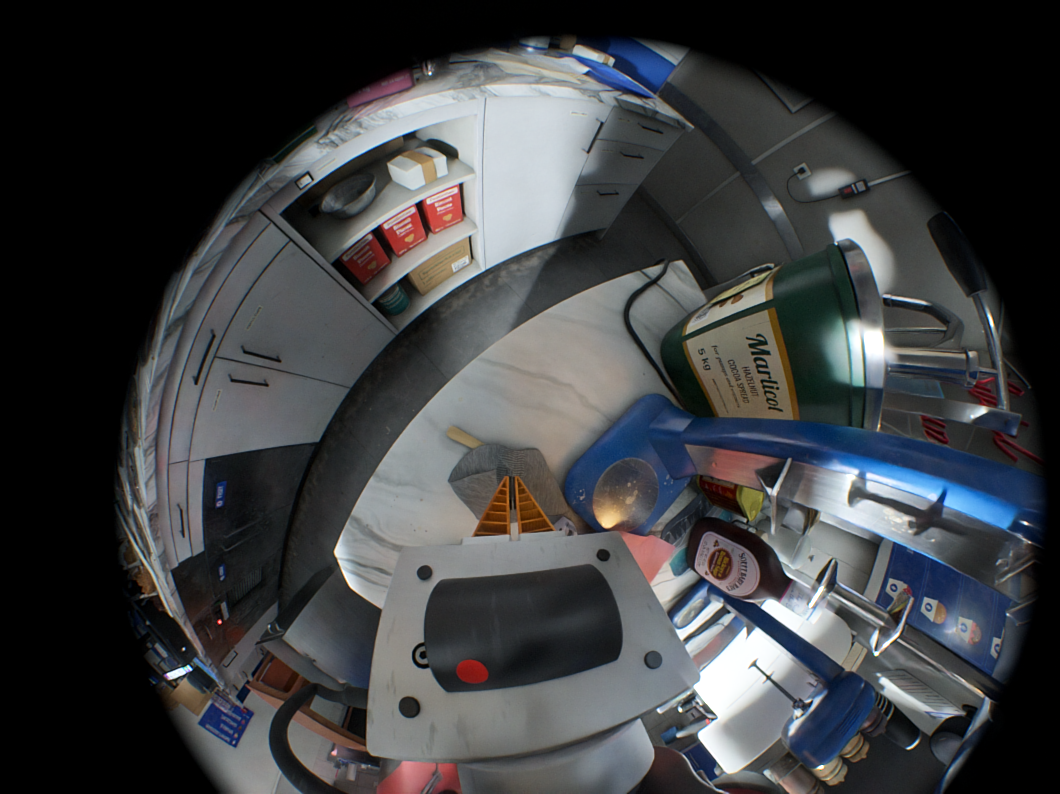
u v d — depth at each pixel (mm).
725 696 289
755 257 536
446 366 751
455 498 177
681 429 179
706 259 818
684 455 193
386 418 708
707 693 323
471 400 156
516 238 436
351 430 634
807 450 75
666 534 298
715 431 145
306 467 511
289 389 201
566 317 156
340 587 639
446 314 646
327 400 408
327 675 392
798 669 214
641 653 52
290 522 508
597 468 198
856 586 205
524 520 126
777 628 235
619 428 195
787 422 94
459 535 189
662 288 172
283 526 415
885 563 154
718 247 655
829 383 66
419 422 143
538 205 289
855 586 207
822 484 74
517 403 172
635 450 207
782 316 65
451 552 69
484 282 640
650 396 198
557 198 278
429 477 162
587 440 207
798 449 81
